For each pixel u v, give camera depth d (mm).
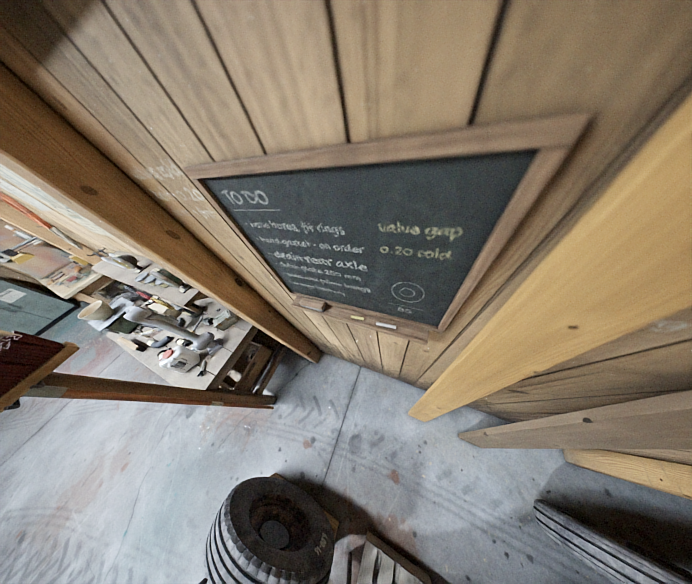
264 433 1562
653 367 350
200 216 521
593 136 157
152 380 2118
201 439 1629
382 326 583
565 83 141
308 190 304
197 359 1135
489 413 1311
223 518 839
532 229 233
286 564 748
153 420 1823
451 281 354
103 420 1929
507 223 224
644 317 217
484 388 535
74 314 3336
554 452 1175
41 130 370
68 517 1467
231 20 179
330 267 477
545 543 982
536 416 928
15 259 1835
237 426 1637
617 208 159
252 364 1591
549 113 155
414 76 166
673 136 127
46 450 1848
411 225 286
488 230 248
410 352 835
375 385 1623
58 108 373
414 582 923
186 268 647
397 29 149
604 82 135
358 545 1099
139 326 1490
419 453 1296
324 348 1680
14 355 456
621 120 145
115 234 531
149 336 1388
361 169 244
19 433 2030
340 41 165
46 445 1881
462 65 151
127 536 1328
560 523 794
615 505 1011
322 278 544
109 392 633
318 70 185
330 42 167
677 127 125
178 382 1097
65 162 400
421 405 1016
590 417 482
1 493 1679
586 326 255
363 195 274
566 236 204
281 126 242
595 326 250
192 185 417
